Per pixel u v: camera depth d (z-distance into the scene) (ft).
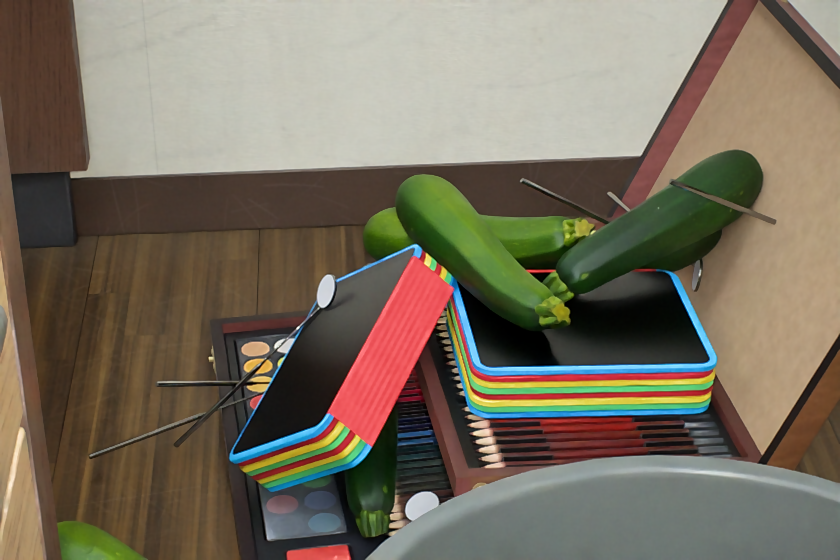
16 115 5.592
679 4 5.659
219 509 4.634
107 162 5.792
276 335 5.268
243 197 5.864
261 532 4.473
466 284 4.506
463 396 4.457
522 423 4.346
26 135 5.625
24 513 1.970
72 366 5.224
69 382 5.152
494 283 4.425
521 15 5.645
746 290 4.640
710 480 3.039
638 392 4.369
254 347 5.220
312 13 5.600
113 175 5.814
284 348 5.214
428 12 5.622
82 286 5.617
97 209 5.852
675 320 4.522
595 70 5.746
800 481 3.002
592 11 5.652
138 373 5.188
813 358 4.272
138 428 4.951
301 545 4.427
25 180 5.717
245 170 5.834
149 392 5.103
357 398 4.313
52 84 5.552
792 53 4.809
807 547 3.034
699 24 5.694
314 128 5.780
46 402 5.065
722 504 3.056
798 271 4.449
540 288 4.385
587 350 4.380
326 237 5.868
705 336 4.471
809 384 4.135
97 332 5.383
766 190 4.707
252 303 5.516
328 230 5.908
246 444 4.544
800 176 4.579
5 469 1.870
